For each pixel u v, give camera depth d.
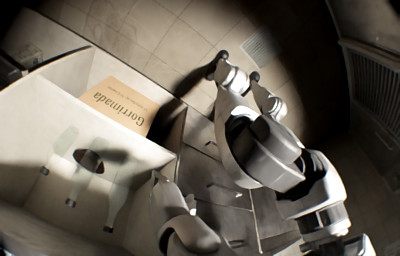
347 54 0.404
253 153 0.159
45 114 0.302
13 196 0.173
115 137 0.407
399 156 0.263
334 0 0.232
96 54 0.472
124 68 0.555
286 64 0.645
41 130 0.326
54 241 0.143
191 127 0.625
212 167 0.563
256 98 0.578
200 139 0.621
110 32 0.484
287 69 0.667
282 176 0.150
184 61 0.659
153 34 0.535
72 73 0.388
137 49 0.583
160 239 0.102
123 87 0.594
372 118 0.445
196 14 0.477
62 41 0.362
